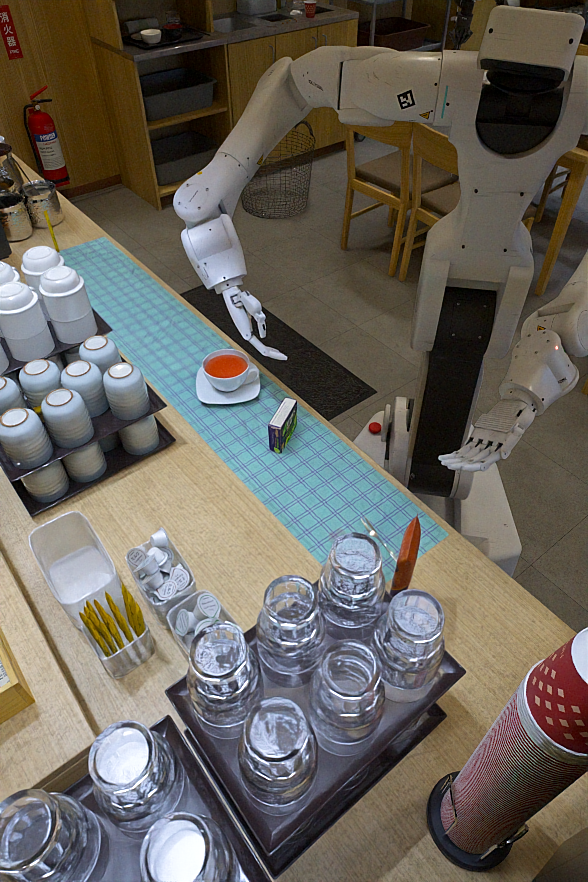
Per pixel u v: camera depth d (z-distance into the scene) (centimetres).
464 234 105.9
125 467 115.7
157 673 87.8
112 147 386.9
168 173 373.4
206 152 378.6
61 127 361.2
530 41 80.0
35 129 339.8
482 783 57.8
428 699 70.3
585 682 39.6
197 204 107.9
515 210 100.8
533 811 55.8
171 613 91.7
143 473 114.7
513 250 106.8
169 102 348.4
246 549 102.7
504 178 96.8
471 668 88.2
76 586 97.8
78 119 364.6
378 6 450.1
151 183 365.8
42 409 101.4
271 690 71.5
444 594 96.6
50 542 103.8
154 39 319.7
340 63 96.2
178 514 107.9
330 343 280.0
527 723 46.1
